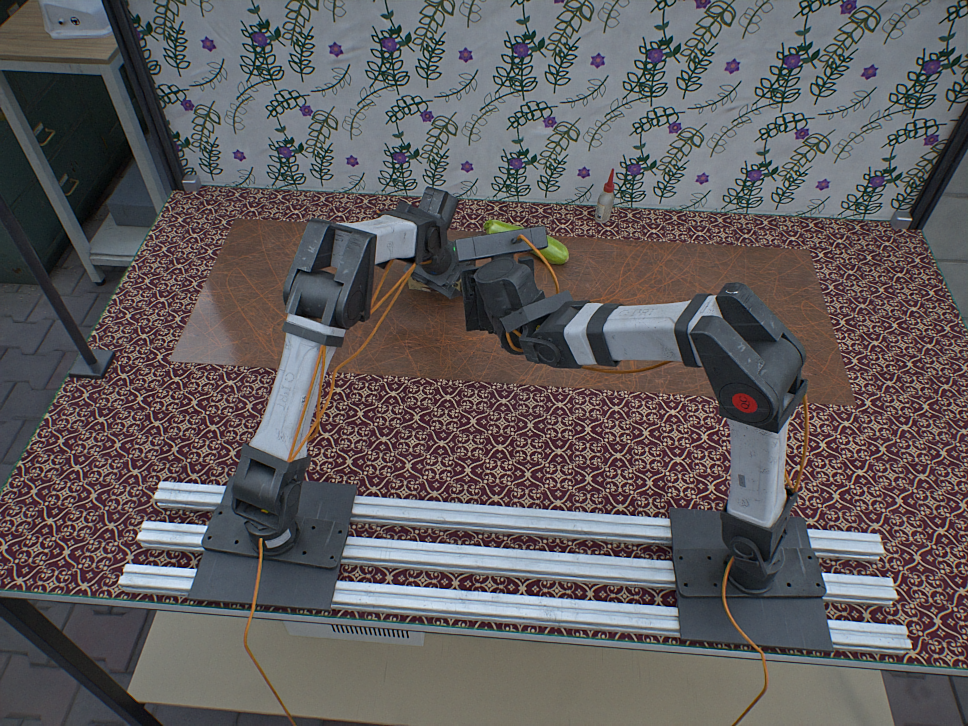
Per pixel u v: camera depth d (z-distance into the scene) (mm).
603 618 1015
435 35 1391
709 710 1576
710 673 1625
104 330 1401
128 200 2657
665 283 1485
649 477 1195
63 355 2522
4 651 1882
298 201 1654
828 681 1615
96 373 1317
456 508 1124
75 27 2128
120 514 1151
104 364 1331
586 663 1639
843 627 1008
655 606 1026
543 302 953
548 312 952
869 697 1594
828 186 1564
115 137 3085
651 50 1378
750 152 1519
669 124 1487
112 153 3070
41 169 2355
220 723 1771
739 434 842
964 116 1413
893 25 1310
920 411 1281
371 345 1376
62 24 2112
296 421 981
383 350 1368
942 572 1092
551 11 1340
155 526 1104
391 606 1029
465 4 1343
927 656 1013
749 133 1488
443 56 1420
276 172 1652
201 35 1428
